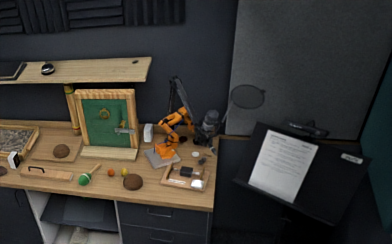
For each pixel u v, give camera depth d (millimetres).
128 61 2154
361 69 1730
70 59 2337
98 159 2390
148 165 2243
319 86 1847
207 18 1884
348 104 1854
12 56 2485
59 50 2323
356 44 1671
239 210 2644
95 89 2208
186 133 2350
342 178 1627
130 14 1984
